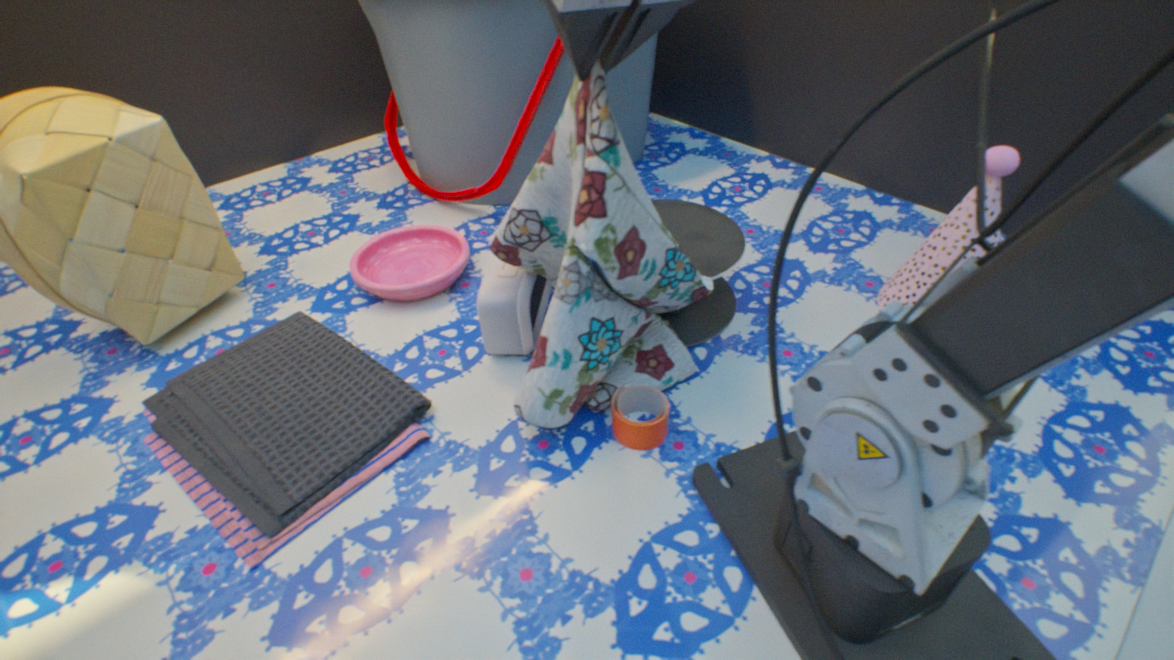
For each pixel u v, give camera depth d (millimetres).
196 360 556
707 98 907
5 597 385
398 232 672
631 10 317
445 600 377
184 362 554
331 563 398
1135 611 364
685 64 908
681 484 439
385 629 364
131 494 444
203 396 502
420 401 482
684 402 501
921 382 239
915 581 292
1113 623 356
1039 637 351
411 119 733
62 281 497
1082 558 388
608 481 442
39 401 520
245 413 486
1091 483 431
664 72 945
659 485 439
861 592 310
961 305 214
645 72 780
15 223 464
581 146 380
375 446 459
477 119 689
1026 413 482
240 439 465
